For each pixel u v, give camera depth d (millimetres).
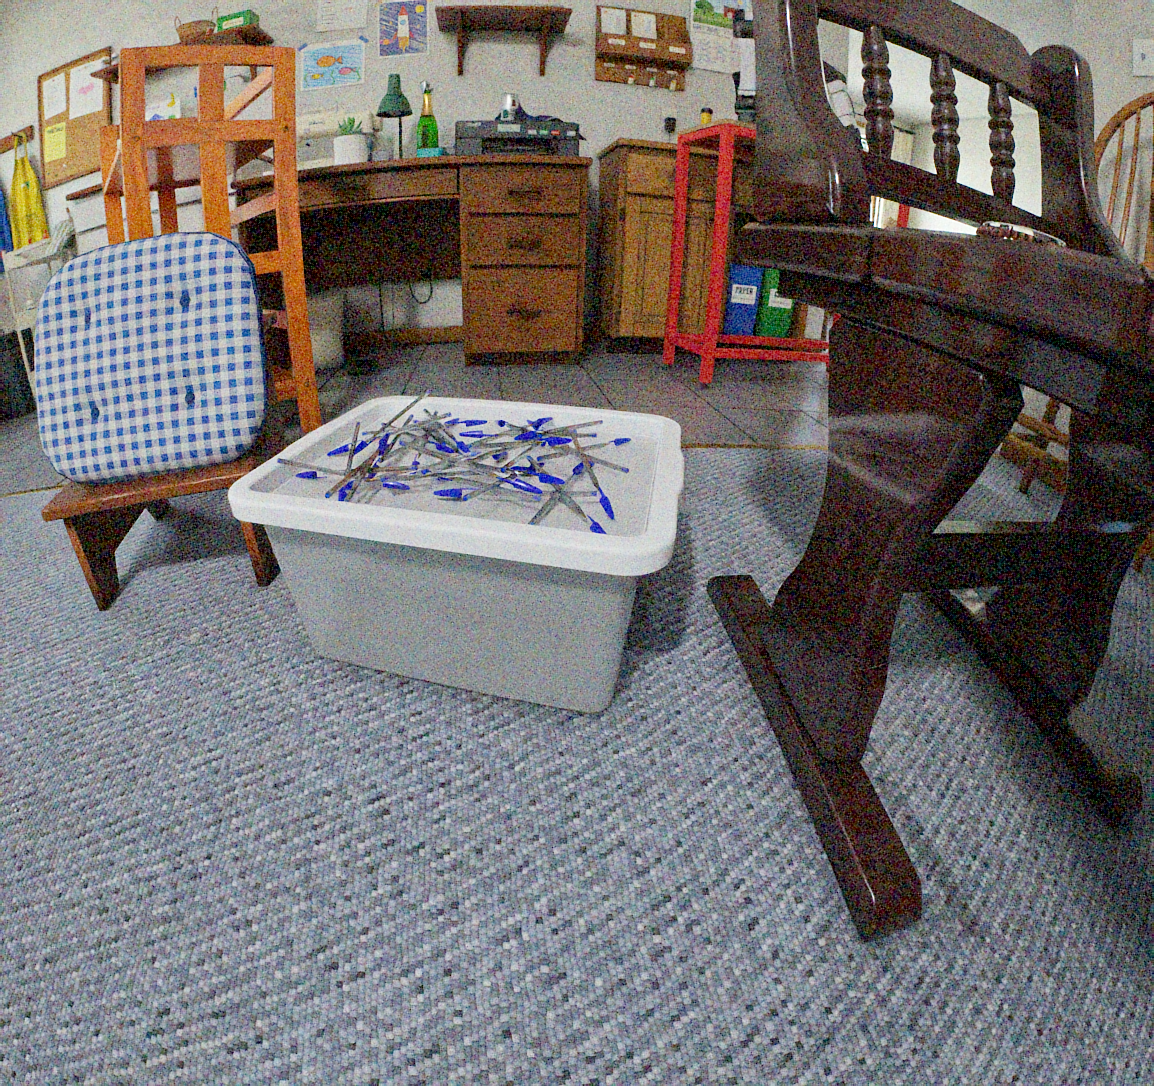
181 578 741
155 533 859
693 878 397
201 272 565
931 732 513
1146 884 290
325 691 569
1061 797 408
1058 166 391
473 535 420
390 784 472
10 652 559
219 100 776
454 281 2188
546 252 1634
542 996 314
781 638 533
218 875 368
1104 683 542
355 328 2234
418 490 545
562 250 1636
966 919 326
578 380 1733
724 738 527
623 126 1891
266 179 1355
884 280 277
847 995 294
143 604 680
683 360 2091
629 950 345
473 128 1493
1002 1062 212
